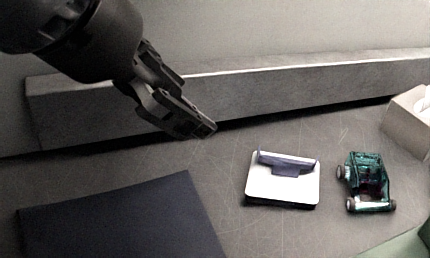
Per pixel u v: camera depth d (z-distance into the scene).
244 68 0.579
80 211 0.432
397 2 0.731
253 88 0.608
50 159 0.476
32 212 0.401
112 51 0.251
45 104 0.411
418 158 0.774
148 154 0.551
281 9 0.588
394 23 0.765
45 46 0.210
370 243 0.582
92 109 0.457
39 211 0.407
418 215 0.661
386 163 0.733
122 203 0.465
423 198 0.697
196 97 0.551
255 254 0.500
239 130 0.659
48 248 0.383
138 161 0.535
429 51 0.867
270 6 0.573
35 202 0.424
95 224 0.427
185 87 0.528
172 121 0.295
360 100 0.860
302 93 0.684
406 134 0.769
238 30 0.566
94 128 0.475
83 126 0.463
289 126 0.714
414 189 0.706
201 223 0.491
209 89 0.557
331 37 0.691
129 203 0.468
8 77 0.393
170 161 0.558
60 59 0.230
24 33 0.190
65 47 0.224
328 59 0.686
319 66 0.665
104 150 0.524
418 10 0.782
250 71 0.583
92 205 0.445
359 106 0.841
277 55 0.638
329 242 0.557
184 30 0.512
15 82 0.402
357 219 0.608
